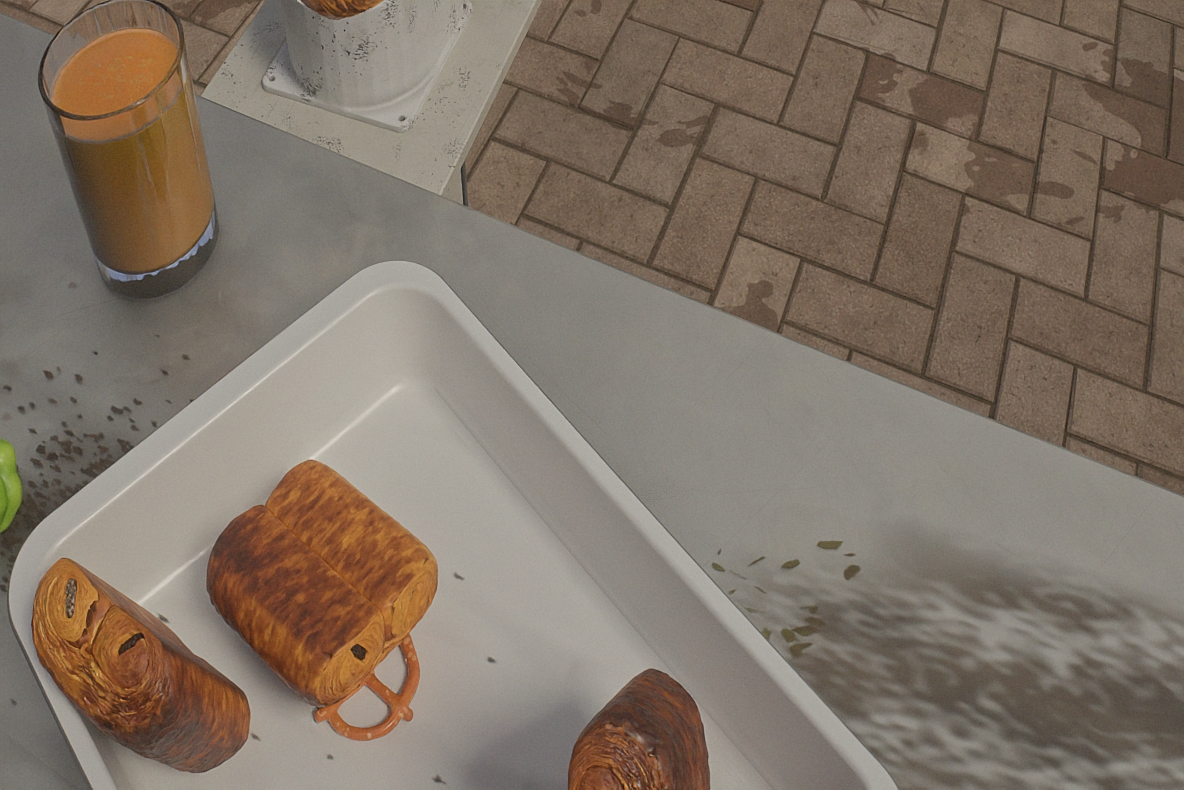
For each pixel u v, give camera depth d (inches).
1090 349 69.81
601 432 25.05
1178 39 86.85
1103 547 23.14
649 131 81.13
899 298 72.45
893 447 24.72
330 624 20.18
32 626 19.02
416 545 21.41
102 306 27.09
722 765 20.75
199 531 23.17
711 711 21.19
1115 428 66.36
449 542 23.49
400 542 21.46
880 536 23.48
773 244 75.15
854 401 25.43
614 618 22.46
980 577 22.87
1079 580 22.73
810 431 25.00
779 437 24.92
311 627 20.14
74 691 18.58
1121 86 83.70
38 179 29.54
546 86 83.89
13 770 20.52
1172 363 69.00
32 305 27.10
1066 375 68.69
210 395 23.05
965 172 78.61
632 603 22.24
